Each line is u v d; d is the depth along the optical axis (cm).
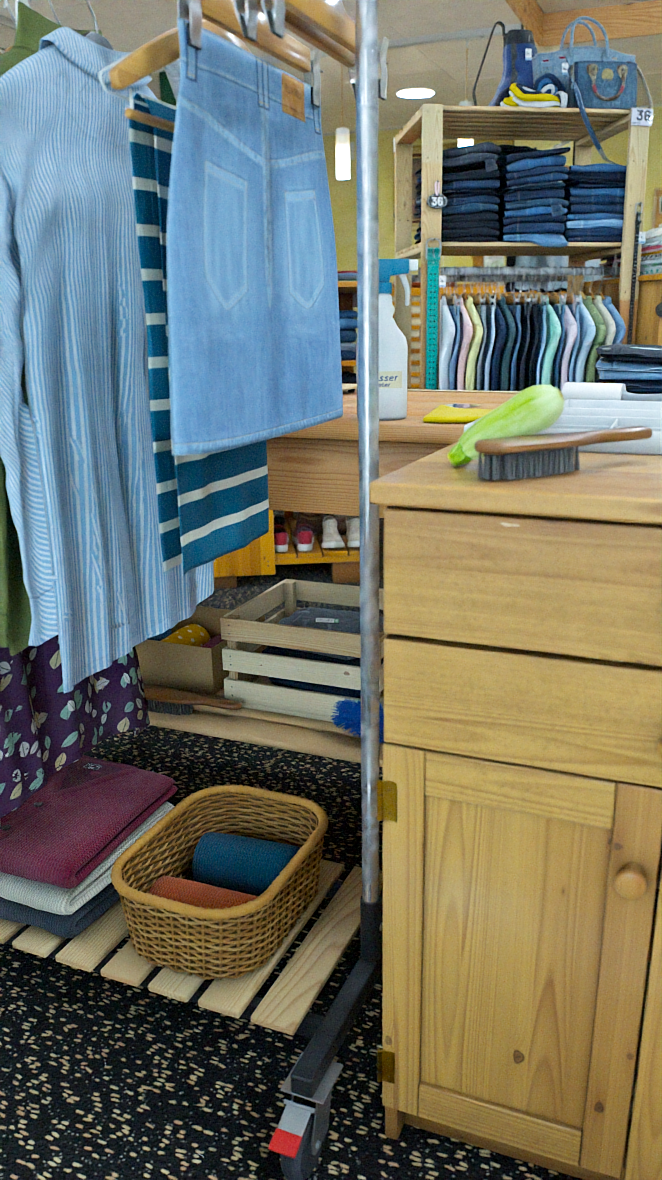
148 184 102.7
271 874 141.5
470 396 193.1
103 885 139.7
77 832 139.8
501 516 89.9
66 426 113.9
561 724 93.3
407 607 96.3
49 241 105.9
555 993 103.5
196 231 94.3
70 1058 135.5
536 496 87.3
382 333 145.3
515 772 96.8
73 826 141.5
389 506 95.8
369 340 106.9
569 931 100.5
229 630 191.7
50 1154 119.3
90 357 114.6
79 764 161.7
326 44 104.3
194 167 93.1
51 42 104.4
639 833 93.3
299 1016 120.6
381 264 143.5
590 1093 104.6
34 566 111.6
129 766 161.1
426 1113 115.2
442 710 98.1
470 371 308.2
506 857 100.9
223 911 122.0
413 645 97.3
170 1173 116.5
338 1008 123.6
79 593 120.1
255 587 376.0
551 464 95.7
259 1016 120.7
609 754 92.2
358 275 105.4
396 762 102.2
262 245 108.2
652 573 85.5
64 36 104.1
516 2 409.1
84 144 110.5
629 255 313.2
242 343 106.2
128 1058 135.5
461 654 95.4
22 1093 129.1
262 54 480.1
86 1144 120.8
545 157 302.0
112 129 113.9
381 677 181.9
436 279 307.2
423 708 98.9
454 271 320.0
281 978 127.8
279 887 127.9
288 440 157.4
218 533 120.8
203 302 96.6
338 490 156.5
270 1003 123.0
